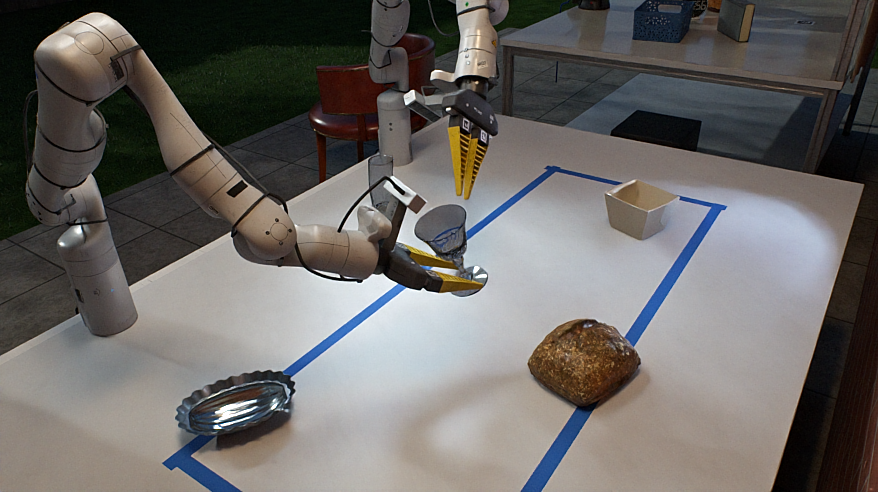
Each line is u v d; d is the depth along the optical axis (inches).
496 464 38.14
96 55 31.08
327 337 48.84
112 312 49.18
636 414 41.12
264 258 35.91
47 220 44.08
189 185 34.20
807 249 57.01
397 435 40.33
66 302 103.80
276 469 38.40
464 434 40.20
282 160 150.11
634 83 160.32
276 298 53.45
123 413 42.79
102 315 48.94
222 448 39.92
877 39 139.36
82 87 31.01
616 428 40.19
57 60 30.19
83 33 31.07
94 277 47.33
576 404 41.60
